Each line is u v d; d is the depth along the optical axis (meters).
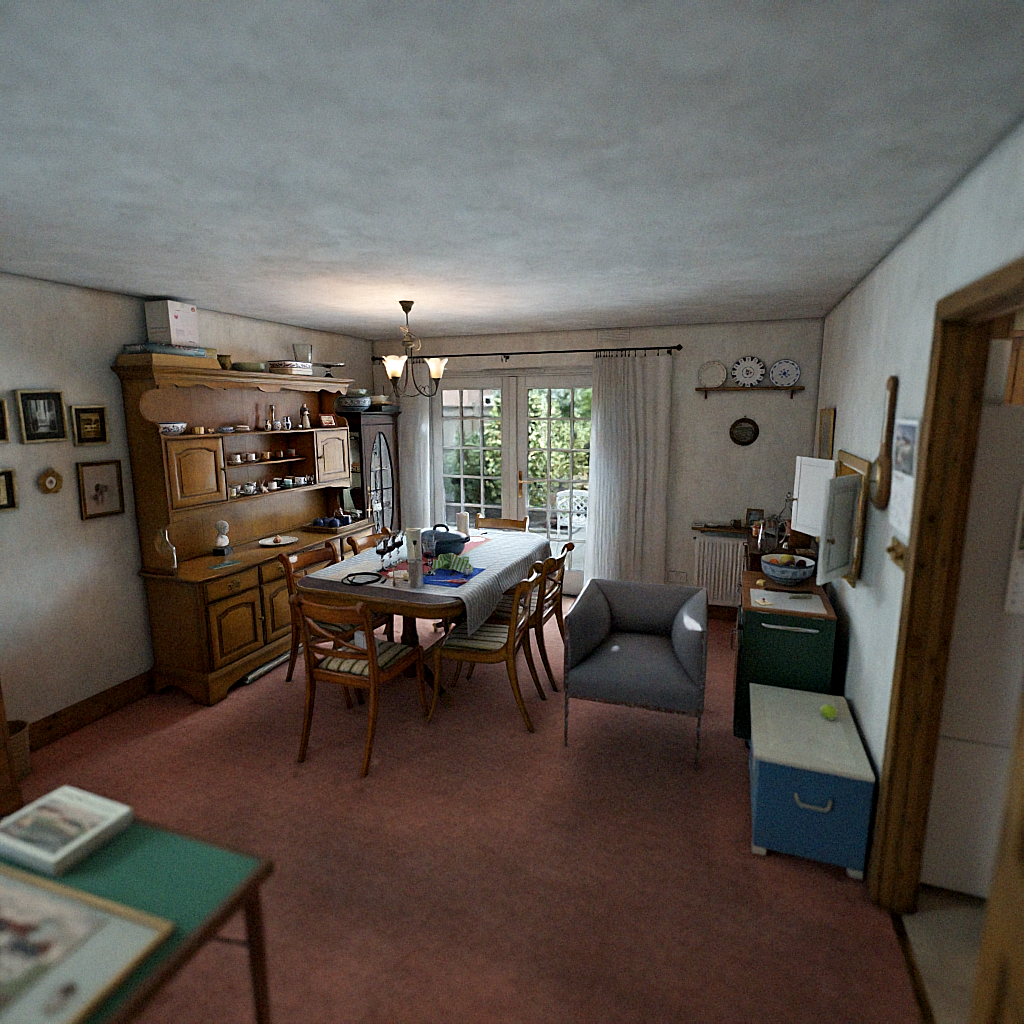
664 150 1.472
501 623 3.646
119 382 3.327
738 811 2.544
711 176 1.639
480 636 3.288
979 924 1.986
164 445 3.302
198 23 0.981
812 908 2.051
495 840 2.377
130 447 3.380
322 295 3.362
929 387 1.797
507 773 2.812
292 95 1.208
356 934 1.955
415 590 3.162
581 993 1.756
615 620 3.366
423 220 2.018
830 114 1.293
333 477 4.723
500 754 2.966
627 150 1.471
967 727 1.984
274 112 1.277
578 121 1.321
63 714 3.137
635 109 1.269
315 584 3.279
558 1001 1.733
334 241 2.270
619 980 1.796
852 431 3.003
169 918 1.226
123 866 1.366
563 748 3.016
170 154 1.488
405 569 3.570
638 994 1.753
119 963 1.117
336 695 3.578
